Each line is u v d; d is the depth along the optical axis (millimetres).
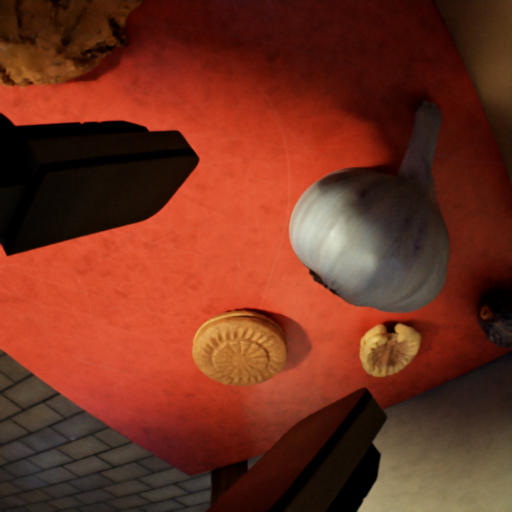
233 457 294
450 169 170
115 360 235
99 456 1487
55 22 124
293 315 215
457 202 179
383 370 222
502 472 195
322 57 146
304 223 140
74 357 234
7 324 221
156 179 88
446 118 158
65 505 1793
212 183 174
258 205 180
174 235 188
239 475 295
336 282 141
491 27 100
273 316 215
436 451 227
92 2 121
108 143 75
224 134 163
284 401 255
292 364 236
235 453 291
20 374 1221
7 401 1309
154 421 269
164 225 185
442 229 141
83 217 82
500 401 224
